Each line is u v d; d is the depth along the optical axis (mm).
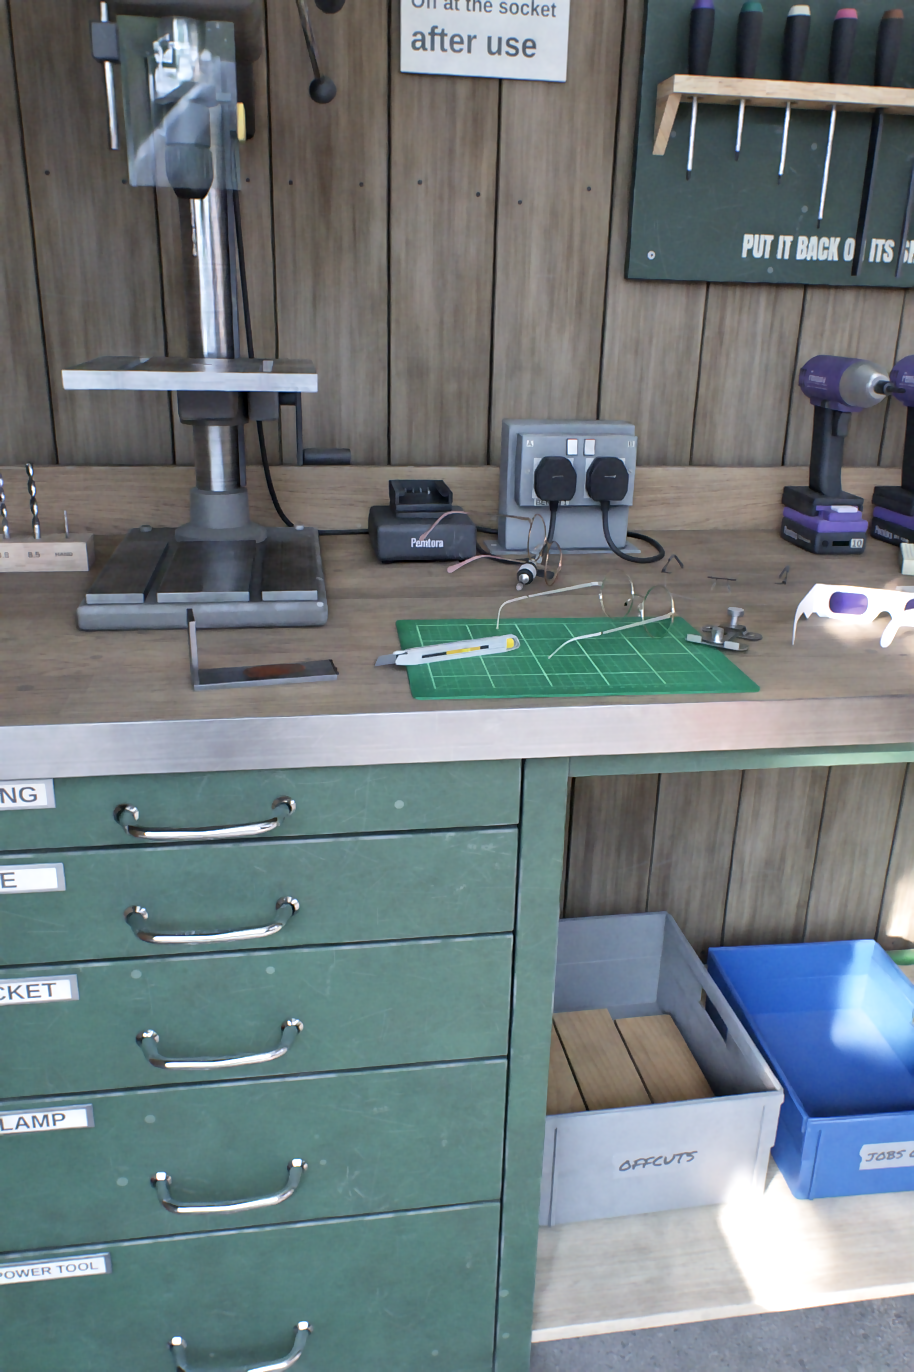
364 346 1409
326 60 1287
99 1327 1052
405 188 1351
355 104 1308
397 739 845
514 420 1347
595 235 1406
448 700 867
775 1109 1284
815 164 1397
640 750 883
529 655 973
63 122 1267
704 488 1525
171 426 1412
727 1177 1311
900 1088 1524
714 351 1484
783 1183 1360
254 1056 919
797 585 1252
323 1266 1070
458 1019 990
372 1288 1091
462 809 913
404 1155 1037
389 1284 1093
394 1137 1027
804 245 1431
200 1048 957
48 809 855
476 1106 1029
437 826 915
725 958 1628
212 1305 1065
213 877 899
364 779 889
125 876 886
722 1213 1313
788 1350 1302
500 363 1444
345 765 846
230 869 899
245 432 1423
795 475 1540
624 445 1303
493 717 851
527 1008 998
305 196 1335
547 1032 1011
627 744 879
